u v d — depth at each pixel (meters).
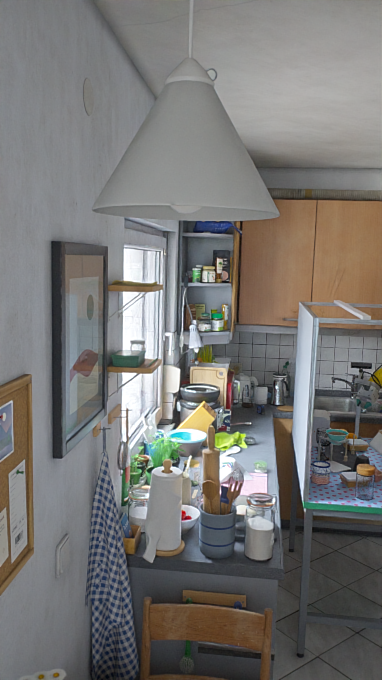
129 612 1.860
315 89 2.338
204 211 0.970
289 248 4.036
